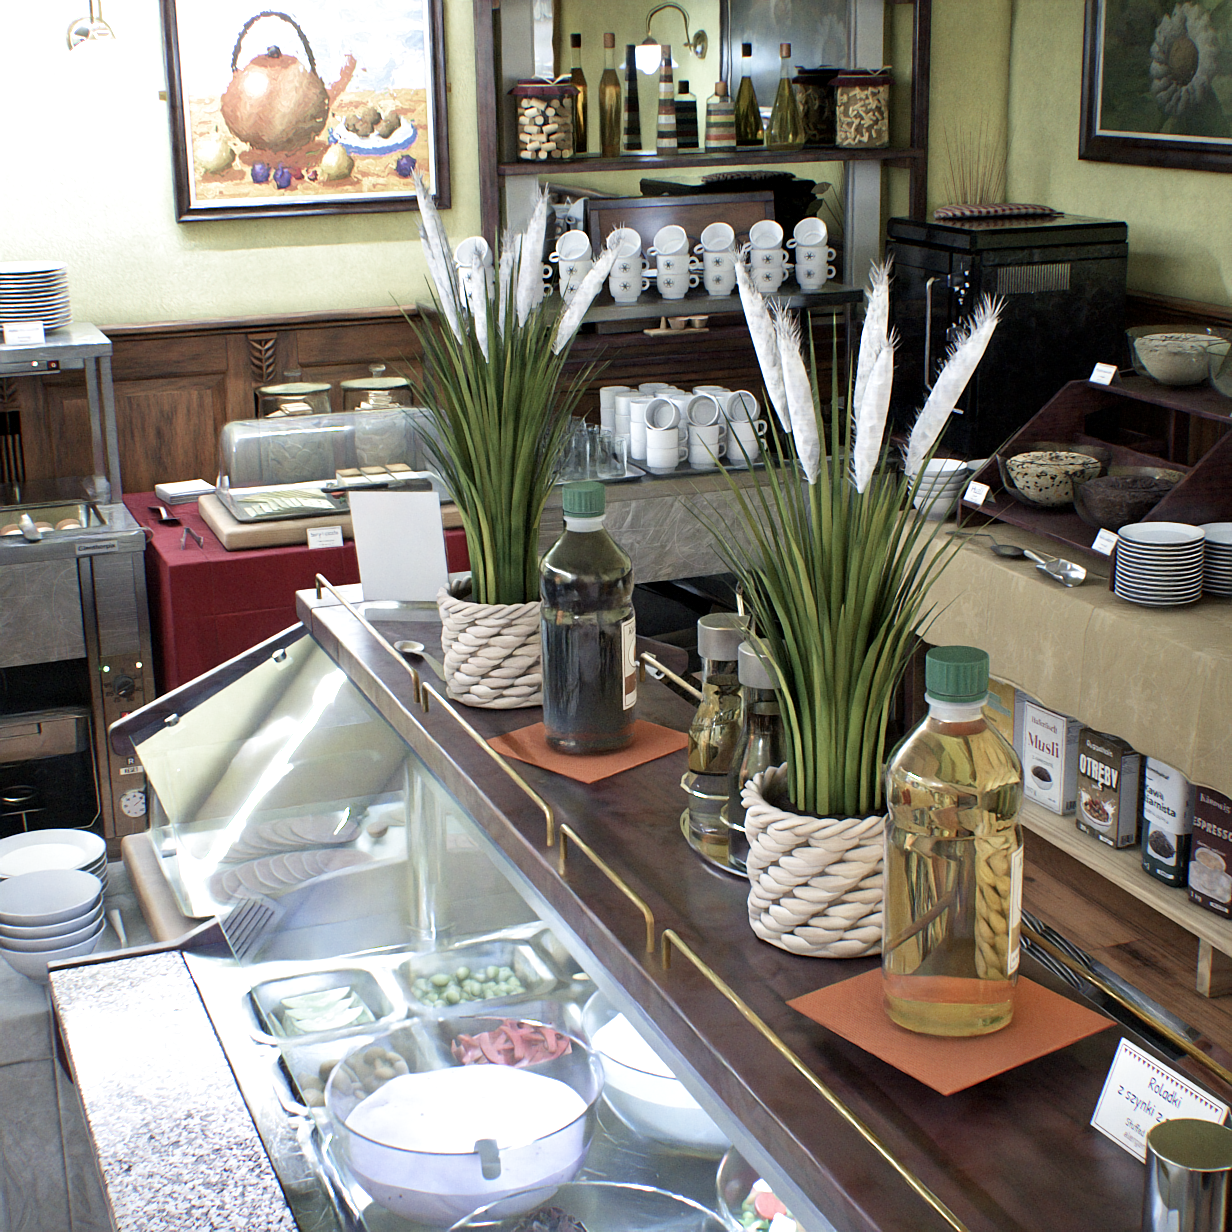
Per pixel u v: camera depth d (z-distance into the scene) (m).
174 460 5.180
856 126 5.631
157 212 5.038
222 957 2.400
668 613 5.737
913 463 1.325
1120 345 5.071
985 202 5.628
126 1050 2.183
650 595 5.702
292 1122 2.027
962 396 4.973
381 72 5.142
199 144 5.024
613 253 1.818
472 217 5.334
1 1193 2.484
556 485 4.816
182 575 4.399
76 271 5.003
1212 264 5.052
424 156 5.236
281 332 5.196
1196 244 5.102
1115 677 4.020
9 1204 2.483
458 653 1.939
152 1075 2.129
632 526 4.890
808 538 1.409
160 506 4.937
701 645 1.591
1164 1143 1.031
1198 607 4.074
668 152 5.477
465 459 1.956
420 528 2.235
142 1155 1.977
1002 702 4.805
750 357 5.692
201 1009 2.271
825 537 1.363
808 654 1.380
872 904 1.400
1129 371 4.807
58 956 2.471
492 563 1.926
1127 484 4.317
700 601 5.145
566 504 1.774
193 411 5.166
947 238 4.945
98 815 4.690
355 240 5.236
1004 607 4.393
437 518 2.225
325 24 5.062
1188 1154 1.021
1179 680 3.836
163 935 2.534
